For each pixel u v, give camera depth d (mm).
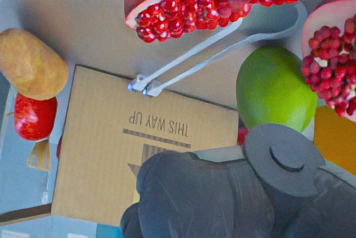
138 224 55
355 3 159
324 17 181
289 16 225
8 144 2068
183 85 391
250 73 245
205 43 269
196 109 424
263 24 241
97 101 377
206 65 328
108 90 384
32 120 432
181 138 410
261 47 258
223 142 432
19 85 287
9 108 2101
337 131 348
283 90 228
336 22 177
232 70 329
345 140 335
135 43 305
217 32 254
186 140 412
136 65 355
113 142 377
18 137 2104
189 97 423
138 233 53
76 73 373
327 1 175
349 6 164
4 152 2049
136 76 386
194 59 319
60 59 340
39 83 297
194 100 425
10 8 269
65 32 302
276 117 232
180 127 412
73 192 351
